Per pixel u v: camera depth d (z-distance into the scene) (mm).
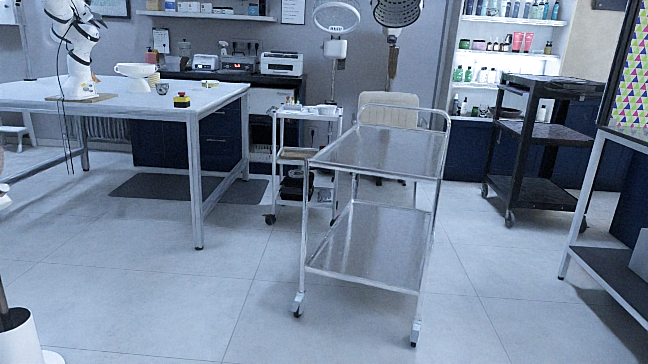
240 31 3874
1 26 3974
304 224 1806
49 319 1821
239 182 3600
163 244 2515
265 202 3226
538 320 2002
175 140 3750
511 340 1856
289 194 2829
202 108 2277
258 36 3881
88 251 2388
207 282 2162
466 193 3663
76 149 3548
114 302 1962
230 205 3134
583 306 2130
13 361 1388
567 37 3454
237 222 2862
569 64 3810
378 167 1716
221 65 3670
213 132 3699
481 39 3756
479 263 2500
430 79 3926
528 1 3467
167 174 3701
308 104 4068
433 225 1623
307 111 2792
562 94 2753
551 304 2134
